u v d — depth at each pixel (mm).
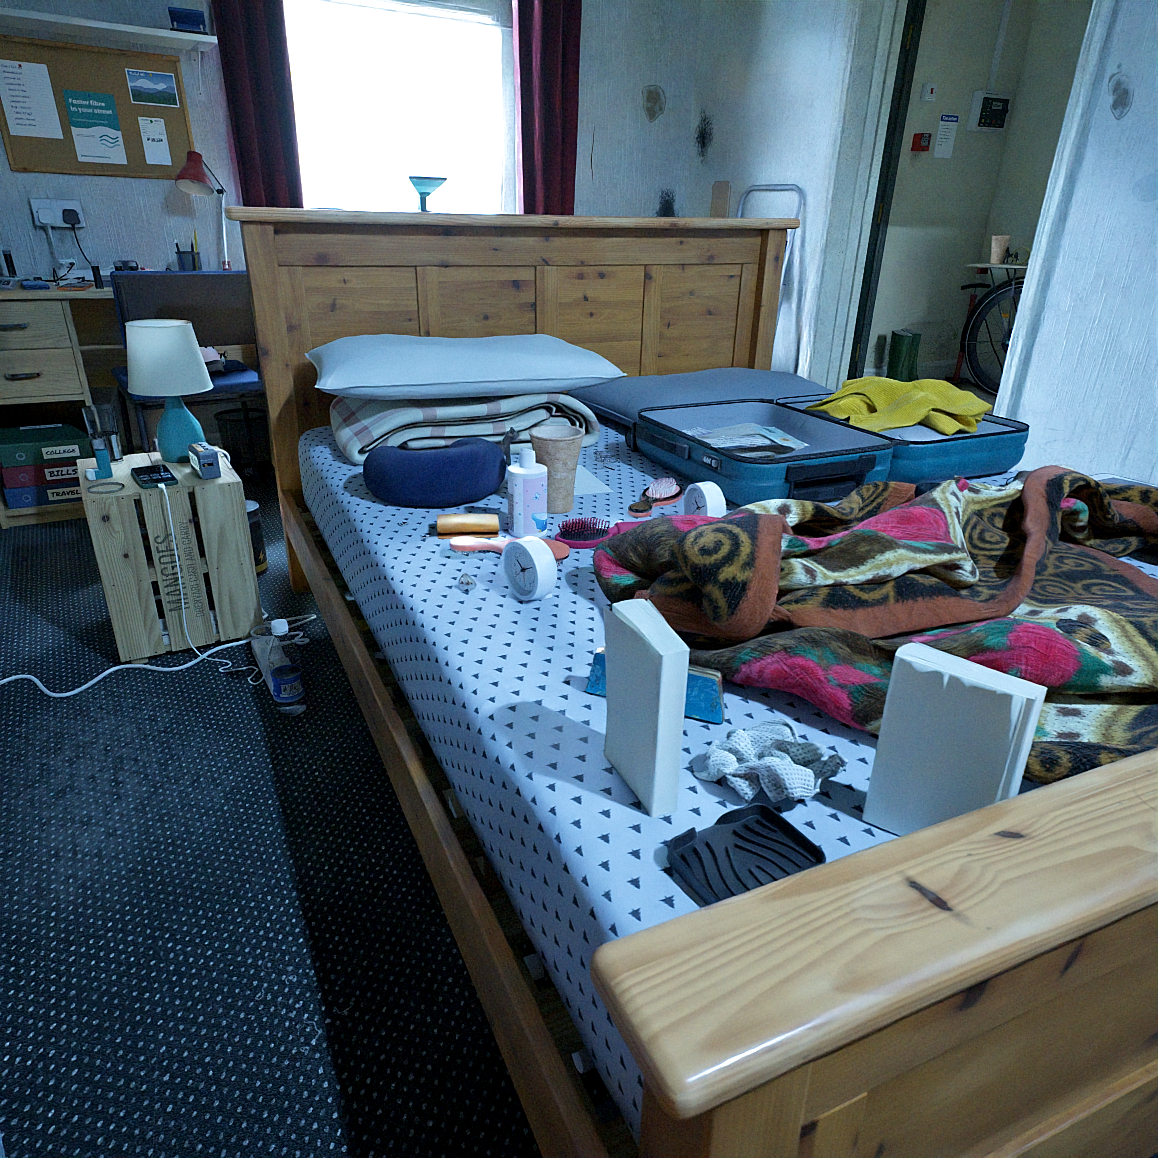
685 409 2002
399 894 1348
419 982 1198
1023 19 4898
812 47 3396
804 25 3411
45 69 2840
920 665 723
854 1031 468
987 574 1276
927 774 750
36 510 2821
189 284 2558
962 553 1162
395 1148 993
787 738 889
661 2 3799
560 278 2412
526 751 897
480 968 921
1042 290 2780
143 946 1253
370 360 1807
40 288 2638
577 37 3534
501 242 2294
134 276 2471
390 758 1271
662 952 498
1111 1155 772
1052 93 4908
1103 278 2618
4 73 2796
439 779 1204
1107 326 2632
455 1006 1164
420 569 1341
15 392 2677
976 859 577
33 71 2827
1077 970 598
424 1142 1000
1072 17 4758
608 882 727
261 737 1738
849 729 949
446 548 1430
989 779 716
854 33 3206
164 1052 1101
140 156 3042
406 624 1240
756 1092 463
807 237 3587
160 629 1990
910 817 773
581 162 3872
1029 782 868
